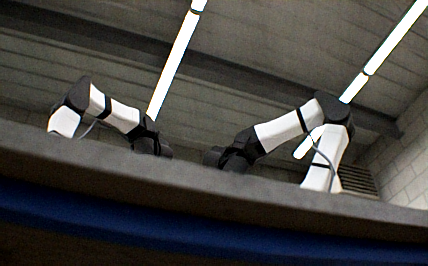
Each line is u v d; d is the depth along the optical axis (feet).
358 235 1.840
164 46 11.096
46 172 1.321
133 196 1.454
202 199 1.490
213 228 1.565
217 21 10.600
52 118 2.814
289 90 12.270
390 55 11.754
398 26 9.319
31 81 11.726
